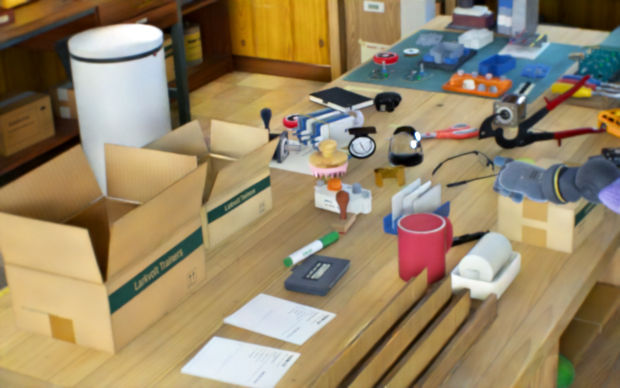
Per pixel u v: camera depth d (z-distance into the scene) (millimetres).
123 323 1764
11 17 4107
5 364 1745
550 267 1957
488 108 2700
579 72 2825
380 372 1621
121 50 4064
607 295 2724
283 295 1910
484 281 1847
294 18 5761
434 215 1940
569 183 1770
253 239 2110
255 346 1761
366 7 4771
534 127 2573
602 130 2441
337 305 1871
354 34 4863
